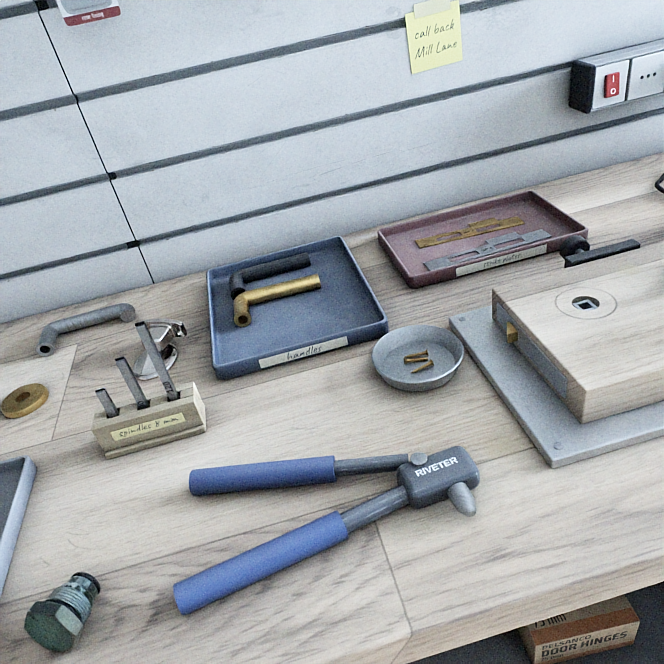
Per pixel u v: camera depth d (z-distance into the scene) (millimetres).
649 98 844
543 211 794
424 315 652
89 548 469
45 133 696
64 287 813
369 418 534
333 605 394
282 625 389
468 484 439
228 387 608
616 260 583
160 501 497
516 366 540
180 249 819
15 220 747
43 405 640
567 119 834
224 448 535
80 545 473
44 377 685
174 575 435
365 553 422
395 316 660
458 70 761
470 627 381
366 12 698
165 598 421
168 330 675
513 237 747
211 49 684
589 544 397
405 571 405
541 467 456
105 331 747
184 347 684
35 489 535
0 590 445
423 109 780
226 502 483
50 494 526
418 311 660
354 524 426
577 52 782
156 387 630
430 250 762
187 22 663
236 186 784
